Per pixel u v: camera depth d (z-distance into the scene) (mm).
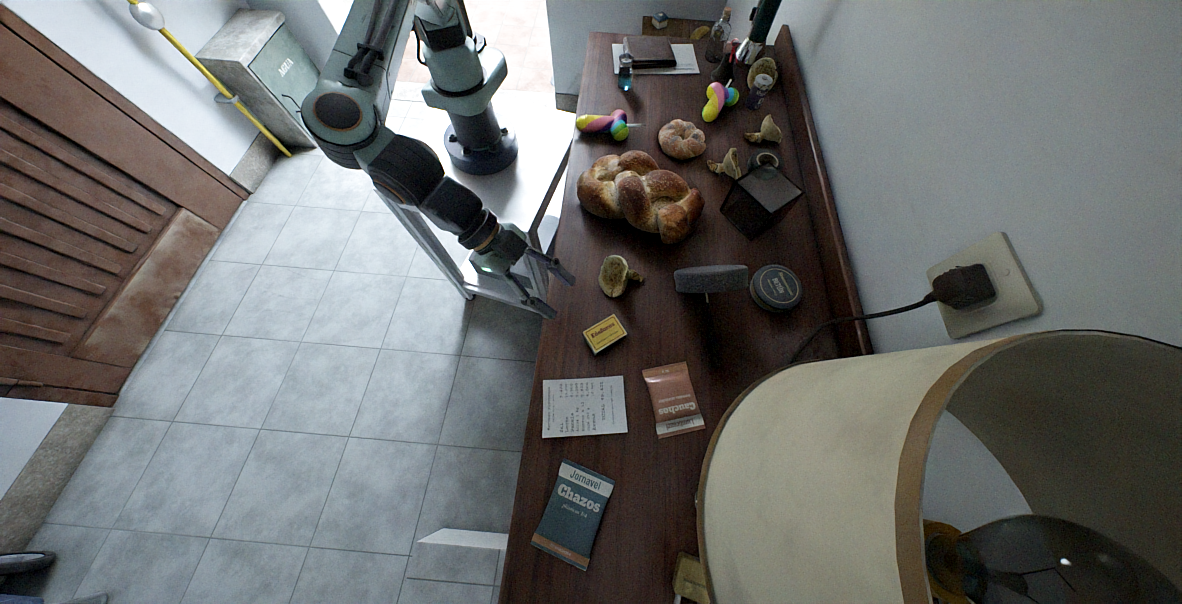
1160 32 250
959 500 360
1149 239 247
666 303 541
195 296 1369
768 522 179
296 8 1506
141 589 989
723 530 215
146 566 1011
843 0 623
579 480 432
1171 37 245
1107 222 269
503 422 1204
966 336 365
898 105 480
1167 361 148
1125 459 195
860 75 562
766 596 173
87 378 1126
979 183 365
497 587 871
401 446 1163
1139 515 198
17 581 989
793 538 160
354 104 274
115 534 1041
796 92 708
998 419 250
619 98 742
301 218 1538
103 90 1110
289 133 1643
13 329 981
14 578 992
